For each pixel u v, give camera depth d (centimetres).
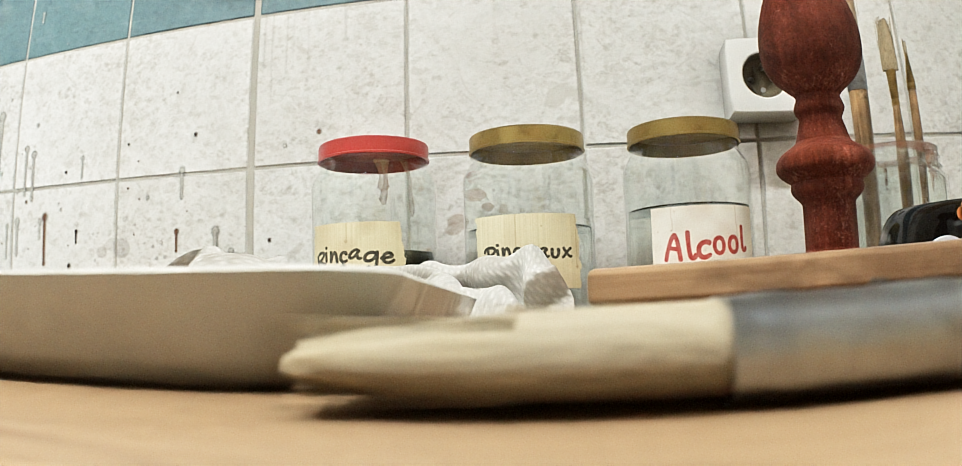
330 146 56.2
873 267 23.7
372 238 53.8
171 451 6.7
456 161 67.1
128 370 13.4
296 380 13.6
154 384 13.7
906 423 6.4
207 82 71.7
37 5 76.9
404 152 56.0
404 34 69.3
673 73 65.2
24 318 13.2
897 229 39.5
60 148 73.7
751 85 61.9
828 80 30.8
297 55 70.6
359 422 9.3
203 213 70.1
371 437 8.0
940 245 22.7
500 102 67.1
